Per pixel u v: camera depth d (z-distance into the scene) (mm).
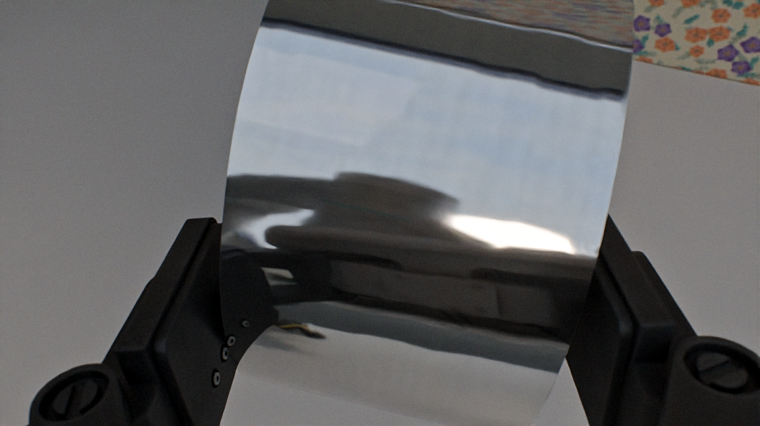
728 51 544
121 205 529
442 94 93
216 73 620
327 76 95
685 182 503
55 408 82
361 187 94
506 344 98
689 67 573
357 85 95
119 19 682
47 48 661
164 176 545
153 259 494
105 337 457
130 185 541
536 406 106
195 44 649
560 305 93
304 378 120
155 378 90
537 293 93
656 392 81
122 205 529
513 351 99
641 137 534
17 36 676
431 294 97
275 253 99
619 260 94
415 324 100
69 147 573
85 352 451
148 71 629
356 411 412
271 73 96
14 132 589
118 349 86
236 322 109
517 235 92
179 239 111
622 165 517
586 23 97
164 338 90
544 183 91
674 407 73
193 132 574
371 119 94
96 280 486
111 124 587
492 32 96
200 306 104
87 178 549
